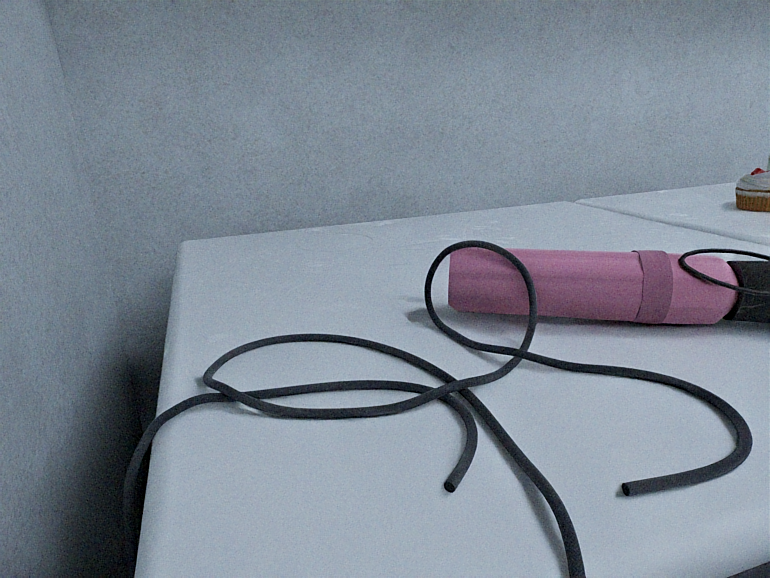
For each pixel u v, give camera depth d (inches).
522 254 14.83
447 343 14.29
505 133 35.67
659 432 10.20
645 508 8.34
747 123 42.43
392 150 33.40
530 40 34.30
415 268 21.06
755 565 8.04
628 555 7.57
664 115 39.56
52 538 16.25
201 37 28.13
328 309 17.05
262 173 31.18
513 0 33.15
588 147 38.19
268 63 29.56
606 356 13.26
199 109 29.09
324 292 18.66
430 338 14.63
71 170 25.17
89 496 20.50
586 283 14.25
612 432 10.24
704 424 10.41
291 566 7.50
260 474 9.40
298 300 17.96
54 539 16.40
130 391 31.34
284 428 10.73
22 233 17.40
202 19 27.91
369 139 32.70
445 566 7.41
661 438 10.02
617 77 37.26
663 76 38.50
